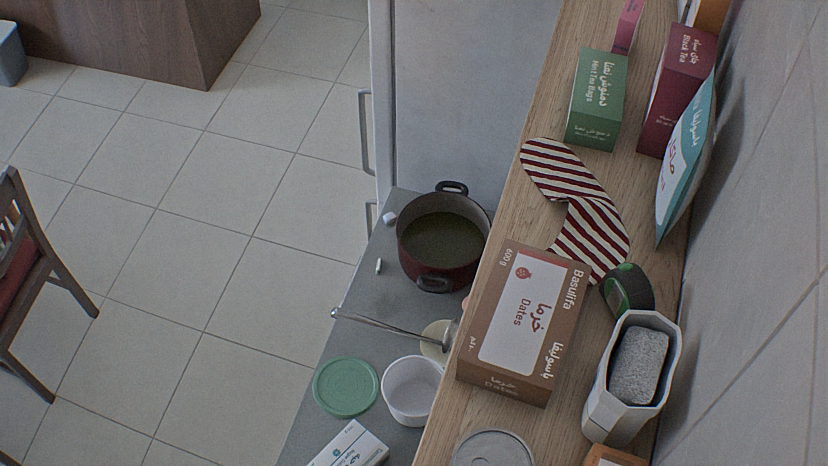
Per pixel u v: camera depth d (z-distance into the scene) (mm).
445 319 1773
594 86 1024
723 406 588
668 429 767
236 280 2881
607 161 1034
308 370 2682
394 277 1856
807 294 467
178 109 3379
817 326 433
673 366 727
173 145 3256
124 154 3225
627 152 1044
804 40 595
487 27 1575
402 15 1617
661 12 1226
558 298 849
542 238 960
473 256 1849
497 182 1980
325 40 3647
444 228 1892
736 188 755
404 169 2053
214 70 3439
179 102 3404
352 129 3320
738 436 523
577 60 1147
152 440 2506
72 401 2566
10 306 2301
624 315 759
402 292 1834
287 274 2902
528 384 795
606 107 1002
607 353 734
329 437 1624
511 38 1580
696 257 882
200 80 3381
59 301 2799
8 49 3324
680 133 847
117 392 2598
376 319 1791
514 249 884
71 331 2727
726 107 906
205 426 2545
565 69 1134
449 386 846
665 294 917
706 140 792
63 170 3171
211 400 2601
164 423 2542
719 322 685
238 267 2914
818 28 555
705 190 928
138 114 3362
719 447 562
